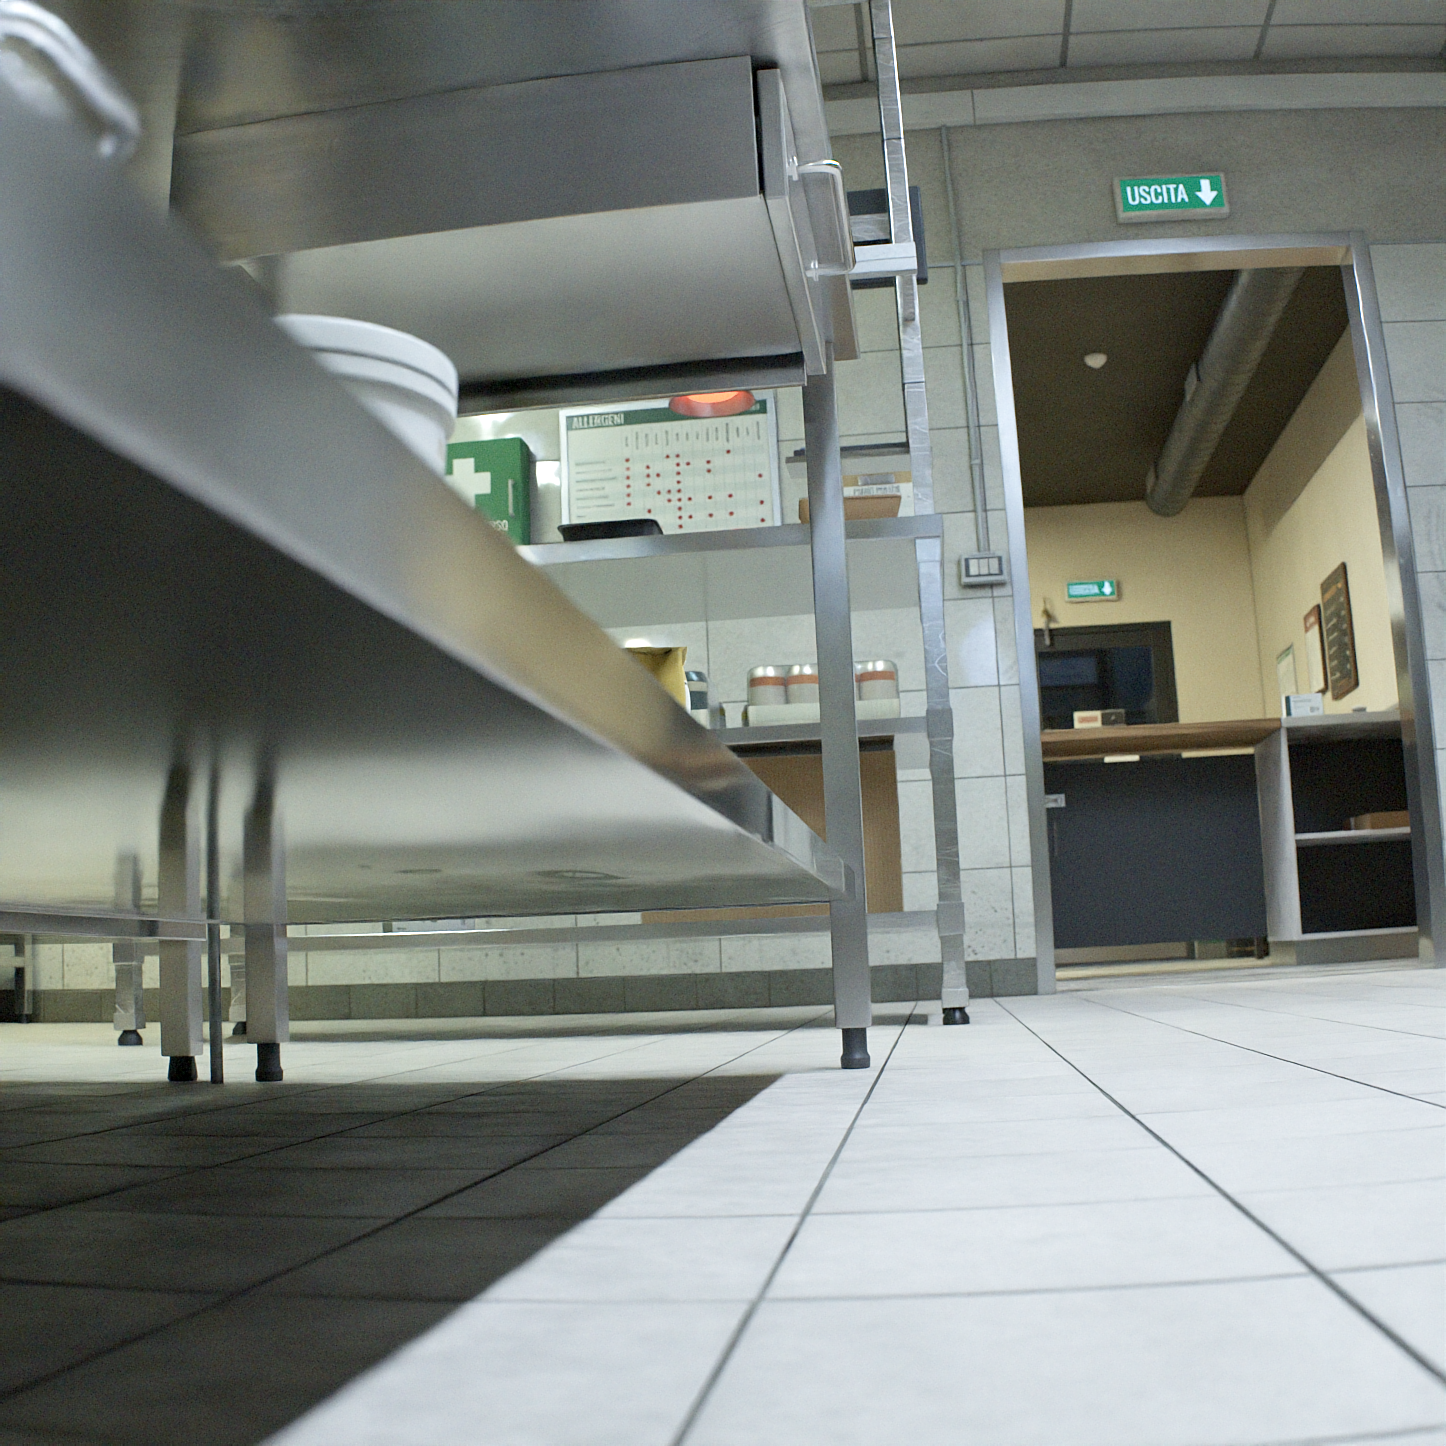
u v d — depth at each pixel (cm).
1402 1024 191.0
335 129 130.7
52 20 31.7
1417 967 447.8
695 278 144.9
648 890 139.5
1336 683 800.5
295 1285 61.4
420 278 142.0
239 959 353.1
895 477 457.9
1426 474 435.6
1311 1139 90.6
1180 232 456.0
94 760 47.4
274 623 30.2
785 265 138.6
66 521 22.8
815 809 298.9
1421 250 444.1
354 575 26.6
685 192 125.1
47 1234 73.3
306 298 144.7
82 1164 103.4
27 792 54.6
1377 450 443.4
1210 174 452.0
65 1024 455.6
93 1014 473.1
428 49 122.9
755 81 130.3
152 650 32.1
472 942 292.1
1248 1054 162.4
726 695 457.3
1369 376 443.8
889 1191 82.5
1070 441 900.9
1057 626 1023.7
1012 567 449.6
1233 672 1002.9
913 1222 72.2
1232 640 1005.7
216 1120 136.4
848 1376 45.2
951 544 453.6
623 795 62.6
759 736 289.3
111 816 63.5
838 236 161.0
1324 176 451.7
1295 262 460.4
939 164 469.7
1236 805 654.8
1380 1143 85.9
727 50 125.3
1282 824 611.9
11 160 16.1
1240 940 947.5
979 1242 66.0
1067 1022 262.2
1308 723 601.6
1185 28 444.9
